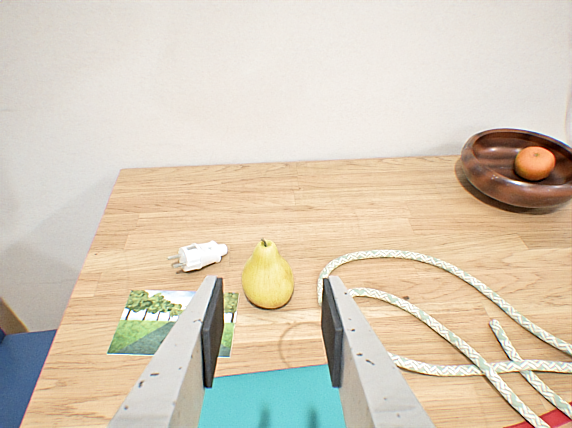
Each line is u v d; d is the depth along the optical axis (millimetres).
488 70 788
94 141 825
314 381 482
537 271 632
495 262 646
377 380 90
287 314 575
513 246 672
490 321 565
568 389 494
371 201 759
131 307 584
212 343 119
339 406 462
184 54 732
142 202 760
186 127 820
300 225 712
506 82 806
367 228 705
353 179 810
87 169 864
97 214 939
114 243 681
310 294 601
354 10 705
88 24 691
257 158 875
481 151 814
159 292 603
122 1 673
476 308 582
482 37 748
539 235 691
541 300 591
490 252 662
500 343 536
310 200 762
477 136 787
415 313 566
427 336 548
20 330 1178
